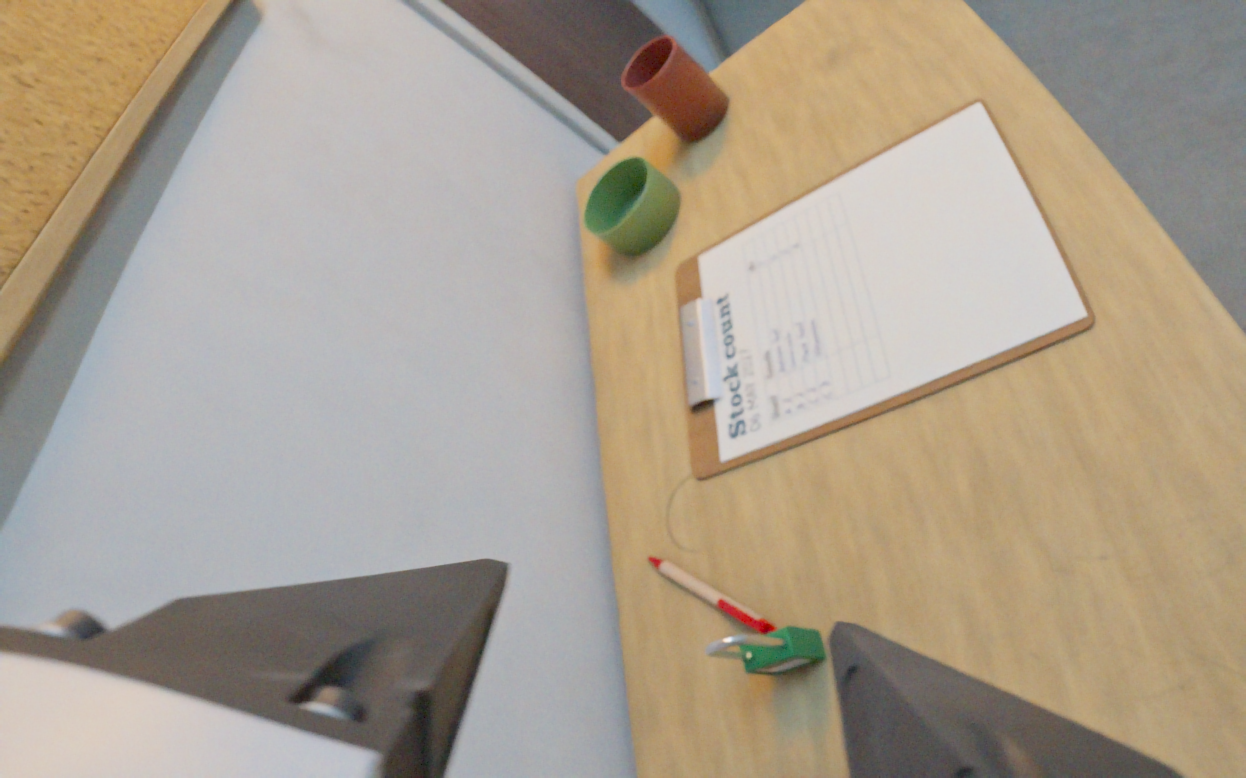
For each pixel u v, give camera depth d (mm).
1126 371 345
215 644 56
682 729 457
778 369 519
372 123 606
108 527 288
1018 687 324
